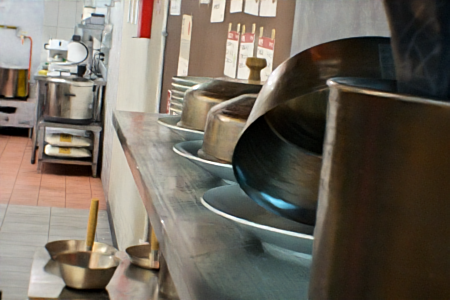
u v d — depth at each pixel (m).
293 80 0.626
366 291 0.303
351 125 0.311
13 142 10.050
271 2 1.870
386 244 0.297
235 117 0.926
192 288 0.570
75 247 2.440
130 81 5.659
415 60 0.295
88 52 9.484
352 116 0.311
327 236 0.324
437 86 0.294
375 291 0.300
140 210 4.357
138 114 1.558
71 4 10.906
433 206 0.286
